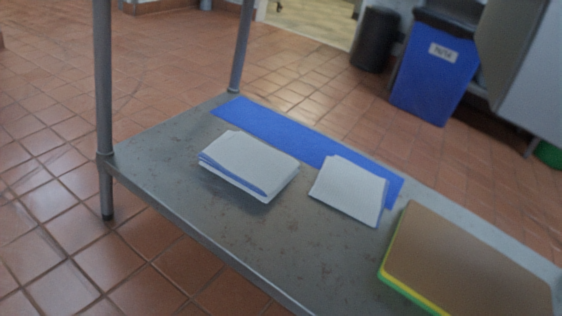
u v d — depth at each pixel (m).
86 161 1.315
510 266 0.539
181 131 1.025
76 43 2.419
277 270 0.633
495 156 1.418
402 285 0.559
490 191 1.182
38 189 1.185
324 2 4.628
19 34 2.632
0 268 0.917
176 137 0.999
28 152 1.358
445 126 1.661
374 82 2.102
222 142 0.930
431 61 1.528
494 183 1.227
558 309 0.460
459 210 0.748
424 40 1.512
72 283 0.892
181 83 1.896
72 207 1.122
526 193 1.160
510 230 0.982
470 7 1.691
